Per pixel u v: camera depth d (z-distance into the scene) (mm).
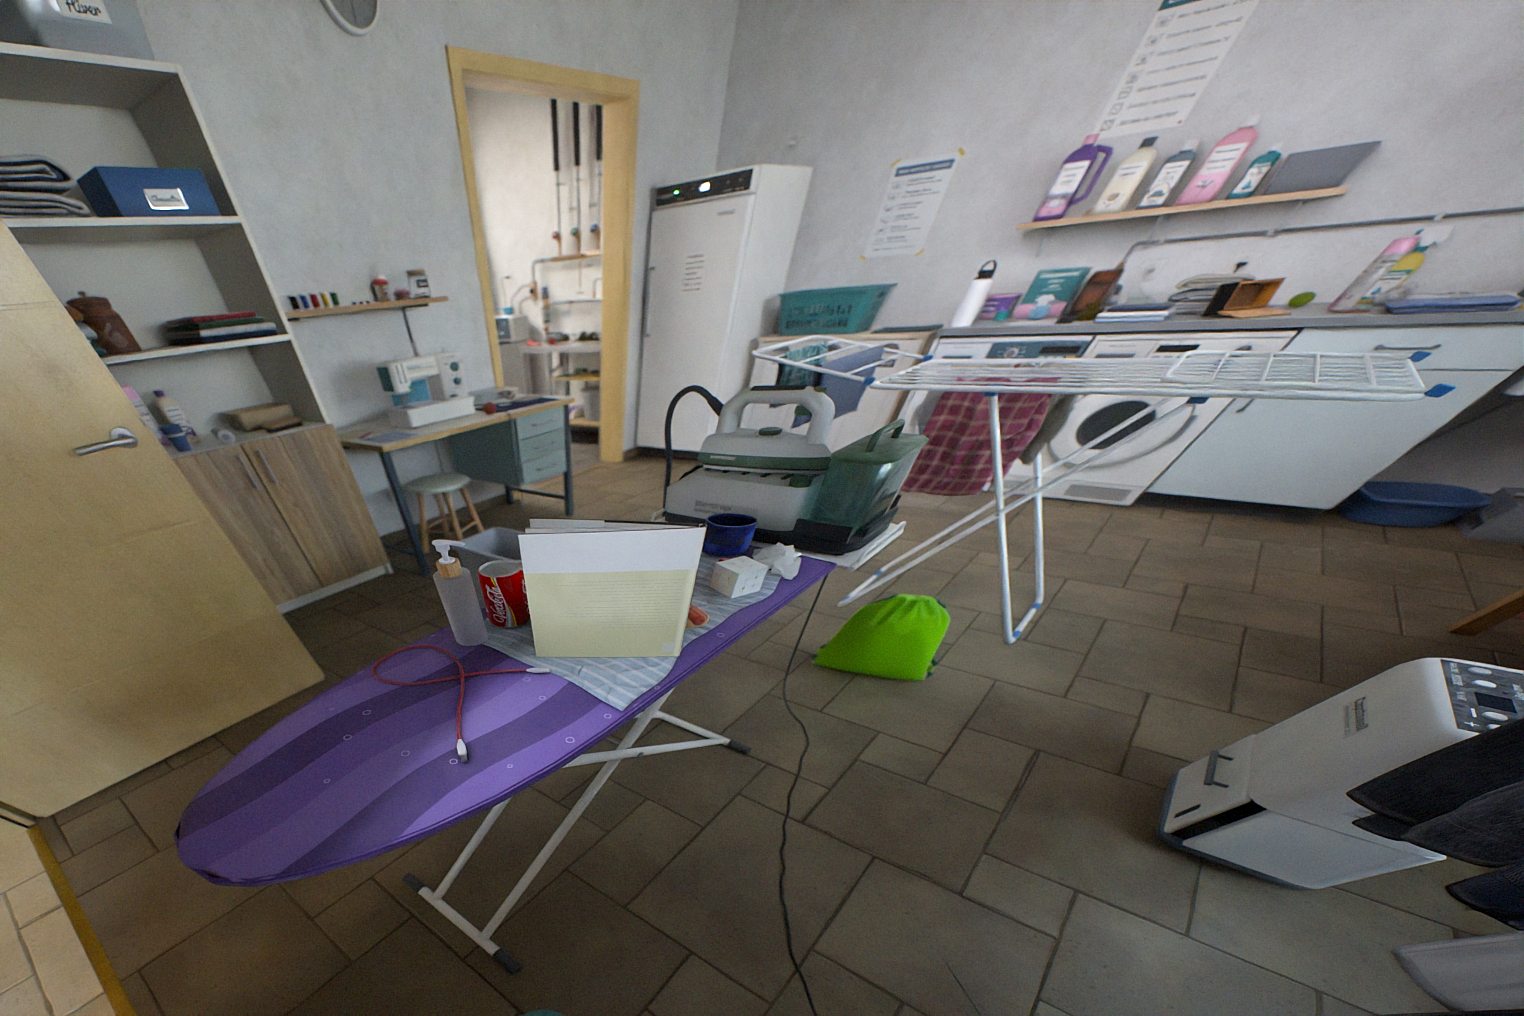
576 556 571
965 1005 958
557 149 3375
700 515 1018
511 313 4284
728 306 2956
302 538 2238
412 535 2428
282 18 1616
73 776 1500
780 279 3102
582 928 1132
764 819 1315
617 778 1463
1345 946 984
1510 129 1747
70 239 1531
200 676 1602
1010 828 1238
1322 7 1790
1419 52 1749
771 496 905
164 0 1455
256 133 1720
